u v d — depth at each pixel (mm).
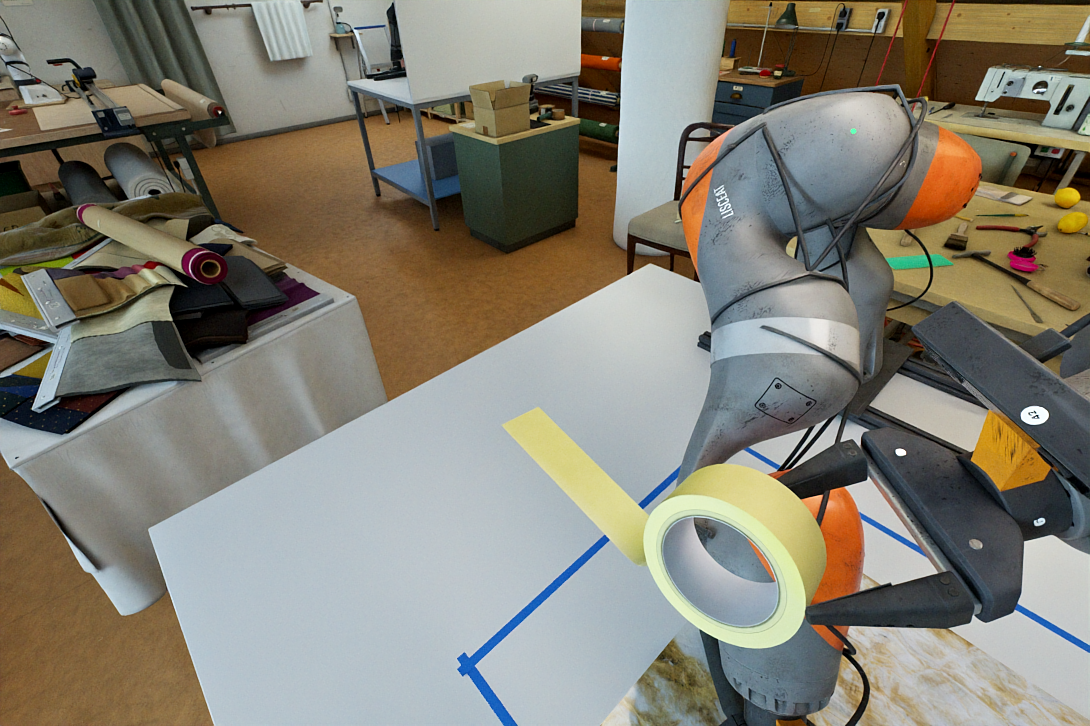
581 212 4029
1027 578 694
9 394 1225
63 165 3767
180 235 1870
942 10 3184
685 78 2737
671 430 933
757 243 509
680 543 371
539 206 3455
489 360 1116
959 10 3128
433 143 3950
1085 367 326
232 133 6043
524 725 575
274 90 6133
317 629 666
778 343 450
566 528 776
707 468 361
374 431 952
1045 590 680
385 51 6770
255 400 1486
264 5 5612
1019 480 272
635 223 2650
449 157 4023
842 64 4284
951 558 277
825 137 465
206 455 1435
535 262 3363
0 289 1443
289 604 694
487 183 3274
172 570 739
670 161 2999
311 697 603
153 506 1357
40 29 4708
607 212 4014
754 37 4480
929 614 263
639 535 396
